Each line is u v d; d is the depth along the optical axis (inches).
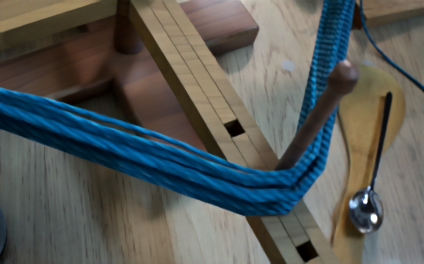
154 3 13.78
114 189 15.63
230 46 17.61
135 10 13.72
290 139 16.64
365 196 15.60
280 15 18.84
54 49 16.60
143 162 10.84
